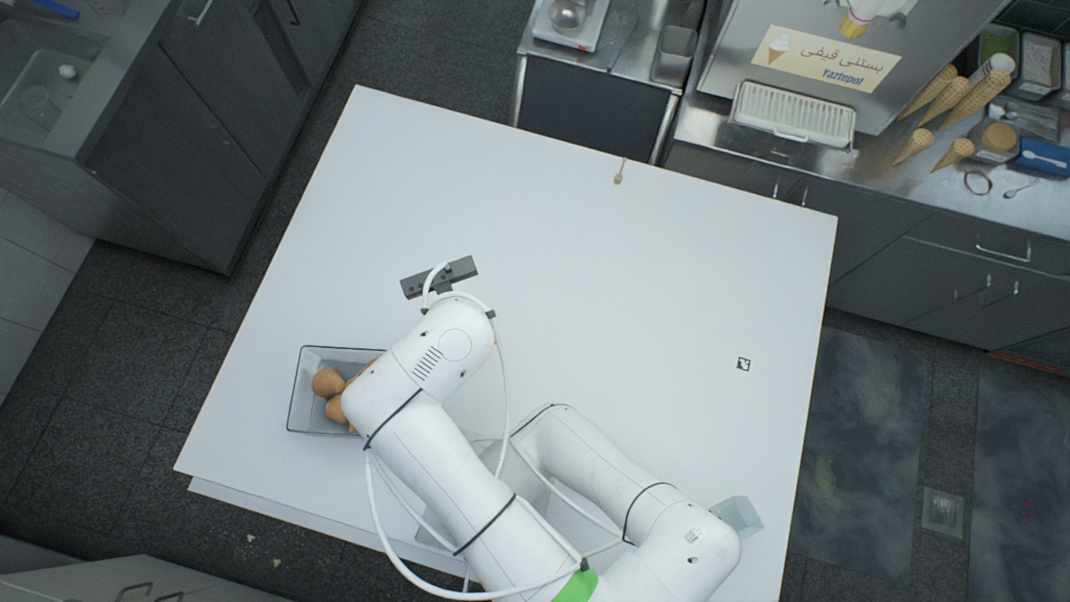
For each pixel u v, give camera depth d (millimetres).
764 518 1287
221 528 2032
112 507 2041
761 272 1464
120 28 1558
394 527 1256
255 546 2019
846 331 2329
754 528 1280
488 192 1504
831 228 1507
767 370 1388
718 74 1474
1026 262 1643
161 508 2045
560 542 723
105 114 1493
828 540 2086
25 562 1835
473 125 1563
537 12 1698
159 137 1698
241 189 2145
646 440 1329
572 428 1018
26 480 2058
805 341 1413
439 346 735
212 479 1272
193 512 2045
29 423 2115
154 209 1755
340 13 2478
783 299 1444
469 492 727
